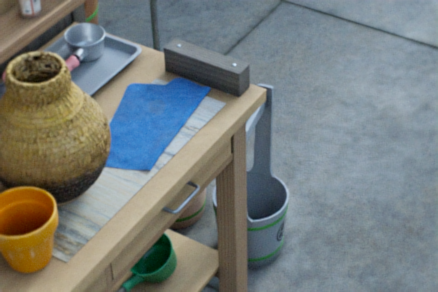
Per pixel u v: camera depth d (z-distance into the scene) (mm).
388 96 3765
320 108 3718
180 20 4194
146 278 2757
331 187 3385
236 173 2586
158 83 2499
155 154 2273
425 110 3696
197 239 3210
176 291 2775
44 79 2140
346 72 3888
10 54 2301
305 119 3669
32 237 1925
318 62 3943
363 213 3286
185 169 2252
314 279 3068
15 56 2572
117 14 4240
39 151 2021
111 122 2379
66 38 2570
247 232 2993
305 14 4210
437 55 3963
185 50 2488
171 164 2266
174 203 2343
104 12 4254
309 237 3206
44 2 2455
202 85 2493
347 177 3422
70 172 2050
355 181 3406
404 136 3583
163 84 2496
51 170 2032
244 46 4038
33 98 1994
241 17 4202
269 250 3074
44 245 1975
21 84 1989
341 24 4146
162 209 2297
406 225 3239
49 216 2018
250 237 3008
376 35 4079
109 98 2460
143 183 2216
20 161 2029
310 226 3244
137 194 2192
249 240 3017
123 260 2219
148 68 2553
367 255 3141
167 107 2417
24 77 2098
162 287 2787
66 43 2634
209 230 3240
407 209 3296
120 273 2231
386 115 3678
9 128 2032
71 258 2048
